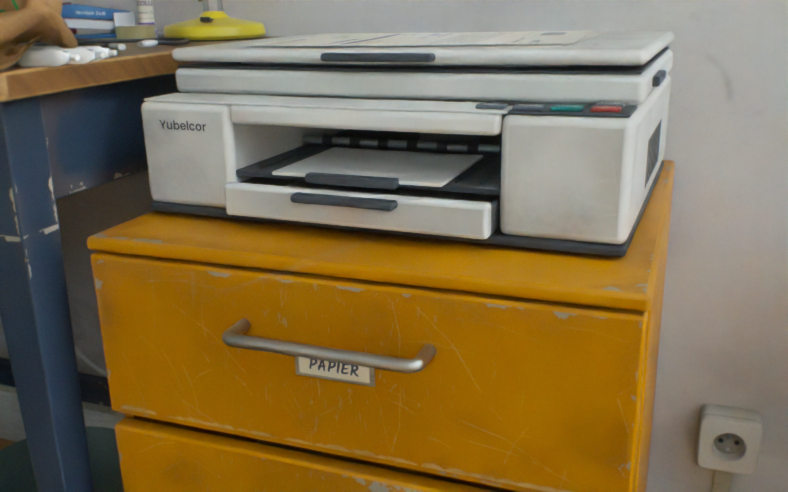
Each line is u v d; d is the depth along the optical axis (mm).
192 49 727
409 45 676
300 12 1052
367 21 1022
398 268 574
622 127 545
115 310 680
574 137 559
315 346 579
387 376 600
